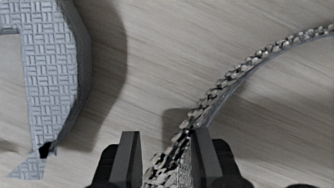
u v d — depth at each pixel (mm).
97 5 139
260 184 161
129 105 149
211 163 99
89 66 135
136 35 143
